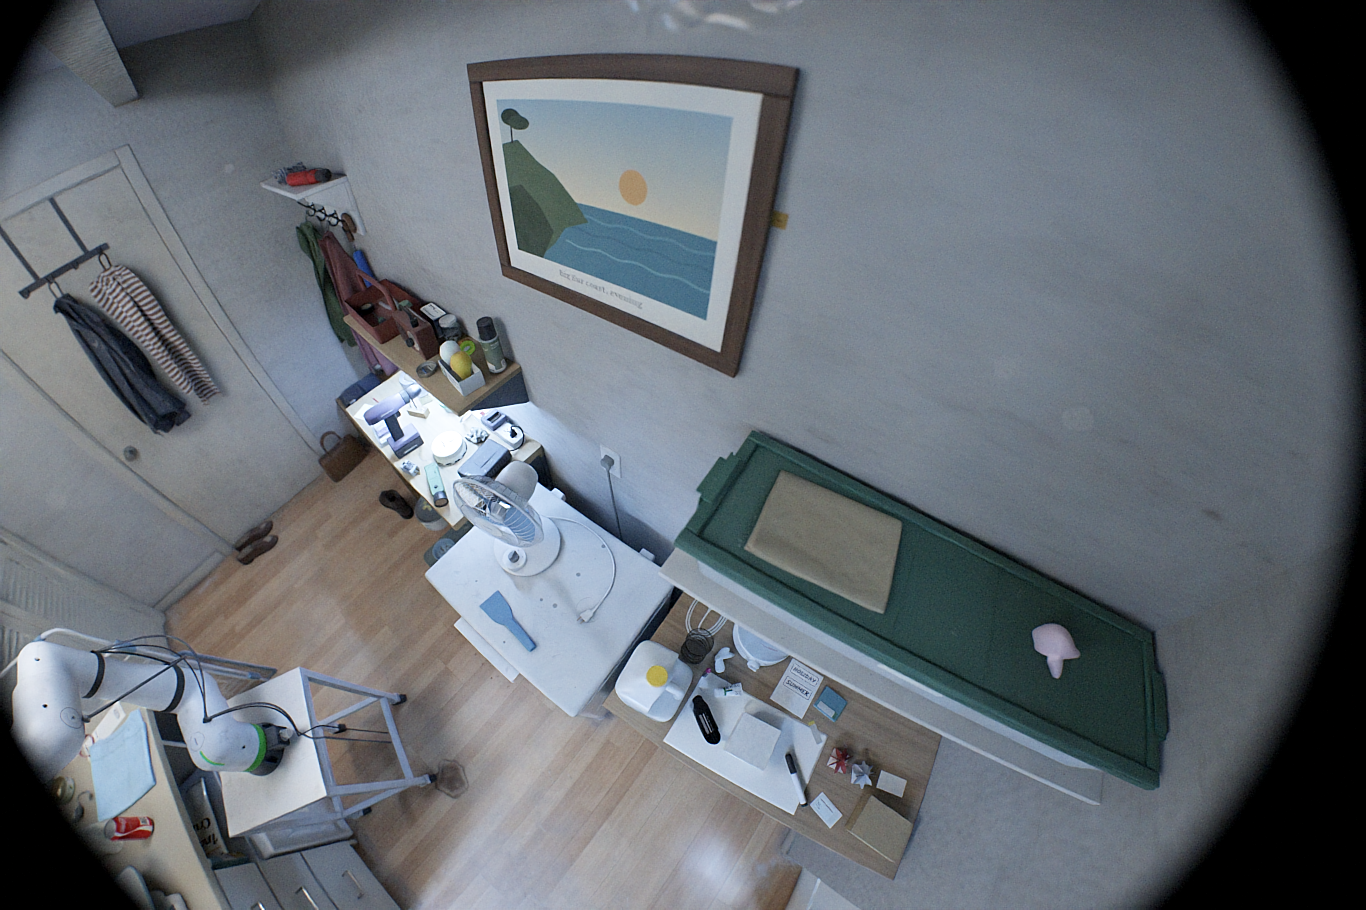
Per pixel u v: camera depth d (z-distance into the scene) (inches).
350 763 47.01
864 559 20.76
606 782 50.23
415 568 74.35
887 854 23.03
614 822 45.89
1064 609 17.52
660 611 45.42
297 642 59.82
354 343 77.01
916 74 11.59
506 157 26.39
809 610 18.91
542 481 60.64
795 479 24.56
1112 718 12.65
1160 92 6.80
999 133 11.05
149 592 53.79
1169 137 7.29
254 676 46.94
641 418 36.98
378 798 39.61
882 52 11.77
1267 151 5.25
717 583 25.12
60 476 36.32
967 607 18.50
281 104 46.57
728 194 19.29
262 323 63.51
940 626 17.93
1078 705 13.61
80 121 25.68
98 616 39.34
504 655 37.02
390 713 49.16
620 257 26.26
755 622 23.23
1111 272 10.86
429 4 21.17
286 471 79.17
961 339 16.66
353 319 52.59
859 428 23.45
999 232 13.10
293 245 62.98
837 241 17.86
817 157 15.98
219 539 66.92
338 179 44.54
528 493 39.17
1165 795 9.32
